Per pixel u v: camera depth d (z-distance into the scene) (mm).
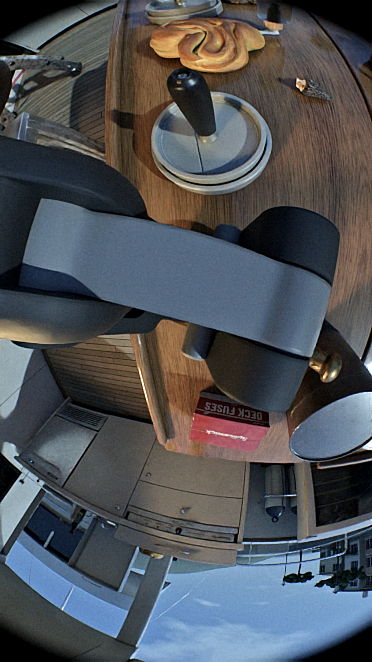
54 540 1762
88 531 995
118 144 164
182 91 58
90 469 1089
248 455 384
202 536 689
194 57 65
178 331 280
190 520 787
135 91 122
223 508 837
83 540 900
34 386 1483
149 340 301
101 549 881
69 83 404
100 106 545
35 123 166
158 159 148
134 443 1316
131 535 687
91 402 1720
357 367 140
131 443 1316
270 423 319
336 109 76
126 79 108
